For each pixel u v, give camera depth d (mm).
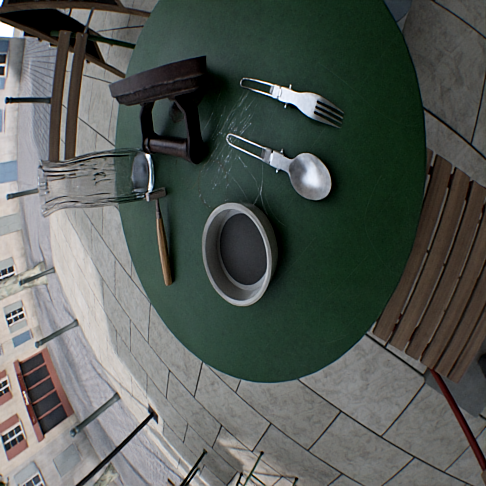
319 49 217
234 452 1537
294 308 288
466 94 531
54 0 644
